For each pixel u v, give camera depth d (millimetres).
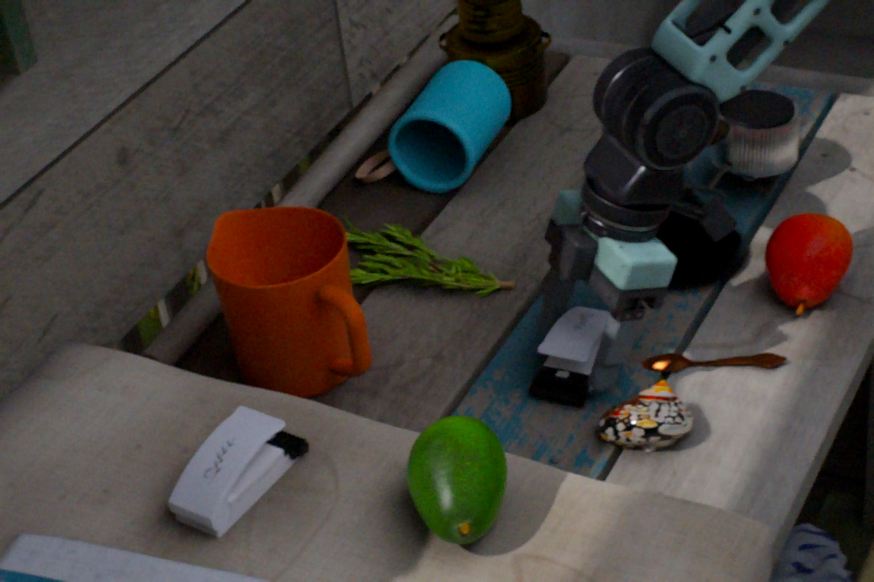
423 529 1143
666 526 1120
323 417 1255
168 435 1254
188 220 1524
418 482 1110
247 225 1421
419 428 1355
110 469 1231
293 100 1643
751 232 1540
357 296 1513
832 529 1958
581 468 1297
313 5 1641
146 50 1419
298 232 1424
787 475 1265
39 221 1339
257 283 1449
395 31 1800
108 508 1197
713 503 1250
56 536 1179
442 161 1663
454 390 1389
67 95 1339
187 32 1466
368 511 1164
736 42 1230
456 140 1694
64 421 1281
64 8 1315
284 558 1136
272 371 1382
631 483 1277
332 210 1632
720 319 1427
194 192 1524
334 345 1382
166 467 1226
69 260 1383
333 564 1126
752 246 1507
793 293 1403
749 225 1534
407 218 1605
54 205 1352
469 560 1115
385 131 1727
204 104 1510
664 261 1281
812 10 1231
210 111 1521
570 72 1799
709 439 1307
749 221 1538
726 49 1217
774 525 1225
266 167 1624
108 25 1368
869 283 1444
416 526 1146
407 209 1618
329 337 1373
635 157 1262
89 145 1376
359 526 1153
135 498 1202
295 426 1247
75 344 1376
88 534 1177
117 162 1414
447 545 1128
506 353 1421
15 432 1277
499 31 1686
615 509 1138
